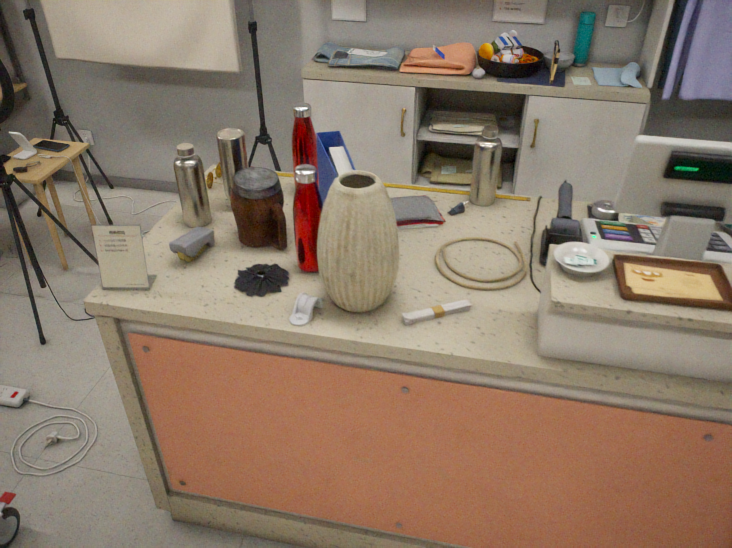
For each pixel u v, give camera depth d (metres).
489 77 2.671
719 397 1.202
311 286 1.473
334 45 2.940
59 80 3.482
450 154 3.214
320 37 3.037
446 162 3.129
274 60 3.152
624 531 1.522
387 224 1.271
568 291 1.175
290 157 3.446
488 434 1.432
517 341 1.317
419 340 1.320
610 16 2.709
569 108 2.601
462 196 1.825
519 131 2.884
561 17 2.761
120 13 2.863
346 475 1.632
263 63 3.173
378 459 1.567
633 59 2.795
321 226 1.299
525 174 2.806
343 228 1.249
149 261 1.558
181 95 3.374
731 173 1.262
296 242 1.477
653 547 1.533
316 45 3.063
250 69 3.206
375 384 1.418
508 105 3.009
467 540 1.680
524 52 2.796
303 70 2.752
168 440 1.713
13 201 2.573
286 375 1.465
